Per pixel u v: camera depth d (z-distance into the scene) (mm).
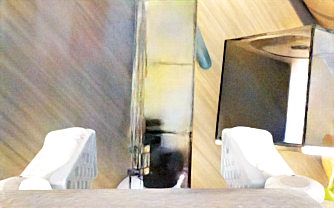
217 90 316
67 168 101
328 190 358
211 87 313
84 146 116
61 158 105
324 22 335
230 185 116
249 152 109
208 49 311
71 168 102
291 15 365
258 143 115
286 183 90
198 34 295
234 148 114
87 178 120
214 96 314
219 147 317
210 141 312
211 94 313
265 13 346
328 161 365
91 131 127
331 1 312
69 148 111
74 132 121
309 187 89
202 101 308
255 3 339
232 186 112
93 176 125
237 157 109
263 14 345
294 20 367
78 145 116
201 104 307
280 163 104
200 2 307
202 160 308
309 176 380
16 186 89
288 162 363
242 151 111
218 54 317
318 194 87
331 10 319
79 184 106
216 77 316
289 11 363
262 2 344
